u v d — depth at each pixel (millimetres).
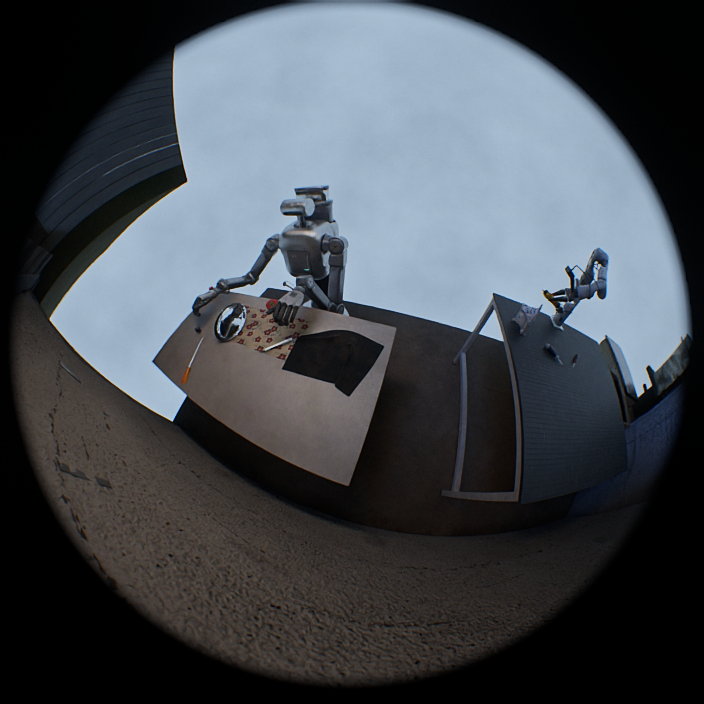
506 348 888
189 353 960
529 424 567
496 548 465
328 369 901
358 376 877
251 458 1269
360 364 916
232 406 774
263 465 1244
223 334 1045
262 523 510
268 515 627
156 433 692
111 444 240
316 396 819
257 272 1441
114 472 164
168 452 592
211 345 997
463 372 1490
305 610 120
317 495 1126
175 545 137
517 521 755
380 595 213
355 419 755
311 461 648
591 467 309
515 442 1232
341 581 271
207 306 1232
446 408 1523
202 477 634
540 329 913
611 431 353
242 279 1377
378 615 125
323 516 926
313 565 332
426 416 1492
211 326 1096
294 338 1017
